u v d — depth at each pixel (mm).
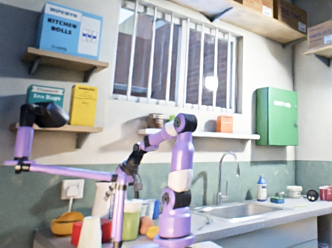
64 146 1577
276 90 2543
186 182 957
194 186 2067
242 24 2490
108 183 1469
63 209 1539
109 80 1775
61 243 1222
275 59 2818
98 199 1451
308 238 1952
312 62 2834
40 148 1506
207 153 2174
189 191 979
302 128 2811
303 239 1917
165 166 1943
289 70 2939
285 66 2905
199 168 2112
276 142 2460
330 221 2412
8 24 1482
